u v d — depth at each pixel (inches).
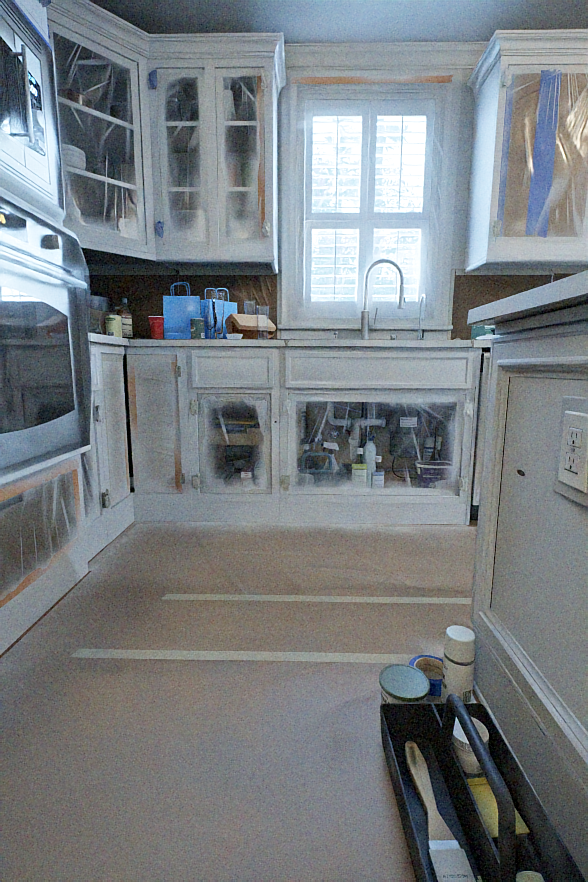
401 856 28.13
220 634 51.53
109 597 59.71
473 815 27.90
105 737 37.07
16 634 50.40
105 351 75.96
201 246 91.28
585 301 25.88
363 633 51.85
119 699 41.32
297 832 29.55
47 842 28.86
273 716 39.38
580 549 26.89
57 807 31.16
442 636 51.34
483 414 83.50
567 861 25.24
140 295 105.33
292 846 28.69
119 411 82.96
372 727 38.22
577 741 26.38
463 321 104.78
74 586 62.75
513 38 82.67
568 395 28.23
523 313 31.59
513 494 35.52
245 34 82.97
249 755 35.41
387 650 48.75
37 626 52.96
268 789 32.56
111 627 52.82
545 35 82.24
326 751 35.81
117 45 81.64
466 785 29.14
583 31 81.73
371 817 30.56
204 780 33.25
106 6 84.30
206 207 90.43
